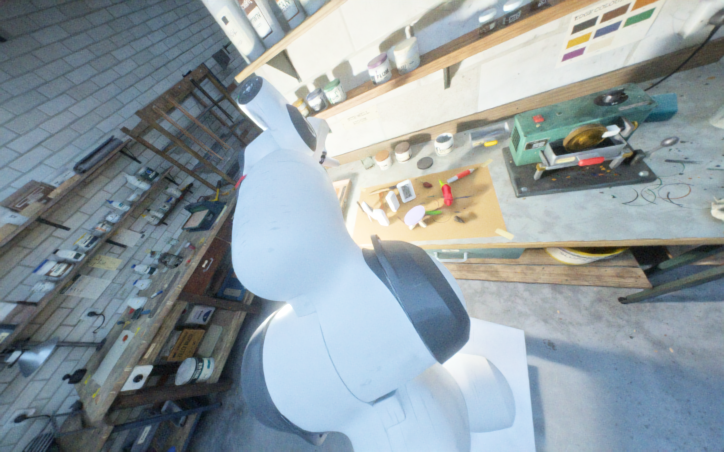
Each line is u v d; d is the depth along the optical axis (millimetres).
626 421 797
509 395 296
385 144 1076
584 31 605
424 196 831
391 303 129
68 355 1379
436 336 122
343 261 146
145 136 1824
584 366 917
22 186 1230
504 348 577
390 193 791
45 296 1259
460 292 145
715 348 793
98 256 1526
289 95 955
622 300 965
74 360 1399
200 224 1664
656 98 588
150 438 1566
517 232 598
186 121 2128
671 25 567
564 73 700
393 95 868
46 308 1317
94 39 1595
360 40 723
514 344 572
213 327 1912
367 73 812
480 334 618
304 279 134
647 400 800
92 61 1577
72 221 1434
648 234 468
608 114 503
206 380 1610
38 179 1328
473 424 292
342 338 131
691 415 743
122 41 1736
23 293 1251
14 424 1175
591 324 975
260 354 154
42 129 1356
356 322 131
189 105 2163
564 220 559
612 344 914
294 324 153
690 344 823
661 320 887
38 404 1267
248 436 1437
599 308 991
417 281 130
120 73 1710
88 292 1471
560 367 948
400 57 661
